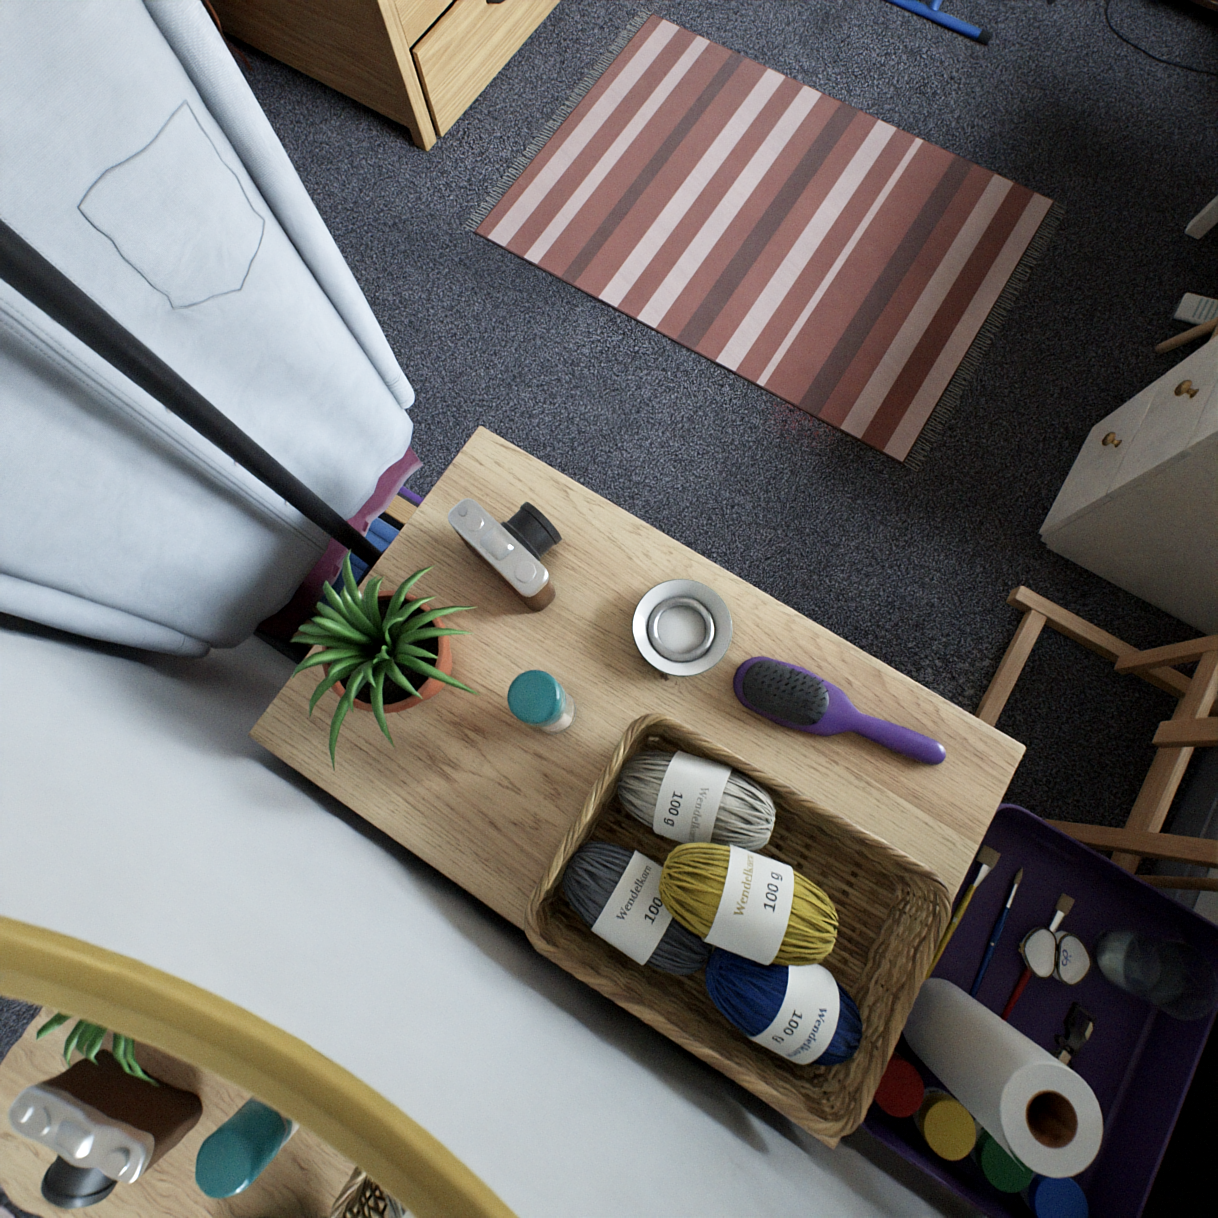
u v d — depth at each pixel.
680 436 1.793
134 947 0.341
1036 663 1.637
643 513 1.742
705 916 0.551
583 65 2.109
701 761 0.644
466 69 1.963
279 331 0.677
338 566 1.203
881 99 2.068
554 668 0.737
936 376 1.824
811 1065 0.636
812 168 1.998
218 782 0.607
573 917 0.670
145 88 0.465
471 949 0.602
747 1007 0.566
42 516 0.563
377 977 0.458
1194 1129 1.000
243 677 1.067
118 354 0.483
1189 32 2.124
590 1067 0.526
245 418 0.726
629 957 0.659
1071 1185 0.721
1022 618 1.667
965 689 1.624
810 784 0.705
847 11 2.155
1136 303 1.887
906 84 2.086
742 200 1.971
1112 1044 0.790
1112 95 2.066
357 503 0.968
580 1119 0.446
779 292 1.893
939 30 2.138
